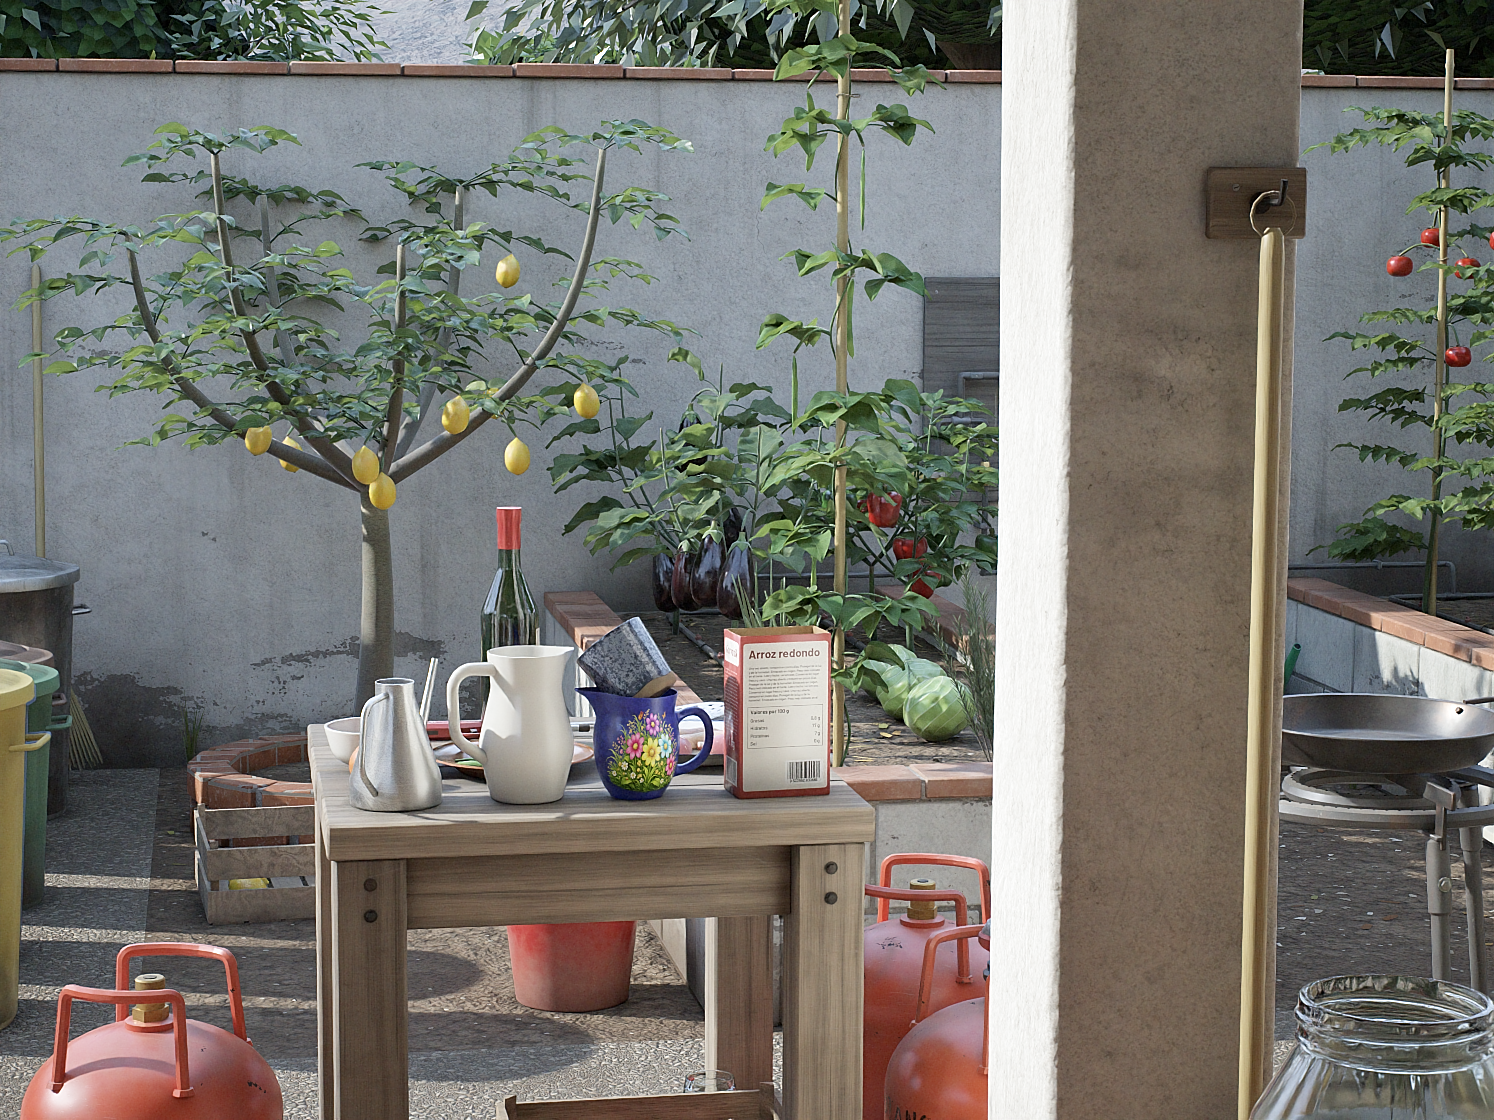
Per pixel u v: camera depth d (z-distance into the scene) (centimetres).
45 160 720.2
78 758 719.4
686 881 327.4
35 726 586.7
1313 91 777.2
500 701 326.0
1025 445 297.6
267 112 728.4
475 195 740.3
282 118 729.2
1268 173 283.1
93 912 589.7
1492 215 790.6
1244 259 285.9
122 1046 328.3
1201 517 288.4
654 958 555.2
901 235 761.5
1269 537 282.3
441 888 322.4
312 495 742.2
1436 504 735.0
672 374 755.1
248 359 735.0
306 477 741.3
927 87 758.2
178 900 600.2
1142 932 292.4
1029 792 298.0
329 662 747.9
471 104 737.4
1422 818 348.2
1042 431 291.4
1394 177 783.9
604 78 743.6
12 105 717.2
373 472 617.4
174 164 725.8
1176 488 287.5
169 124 583.2
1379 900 604.5
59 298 724.7
